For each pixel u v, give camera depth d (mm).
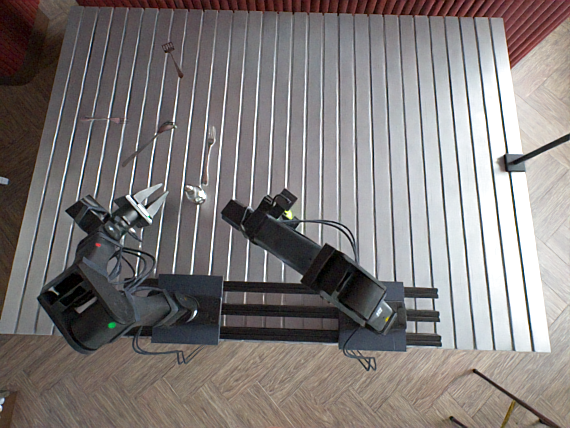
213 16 1115
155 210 841
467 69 1068
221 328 853
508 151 1001
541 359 1560
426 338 848
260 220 616
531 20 1235
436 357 1562
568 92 1892
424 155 999
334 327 883
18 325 883
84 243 631
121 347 1572
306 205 961
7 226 1708
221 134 1014
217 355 1563
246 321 887
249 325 884
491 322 892
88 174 983
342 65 1071
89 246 606
